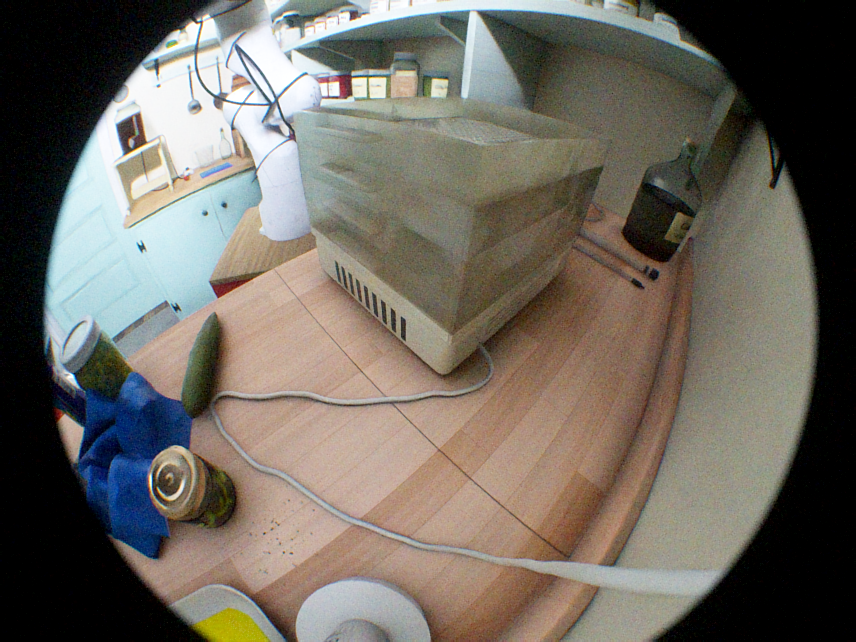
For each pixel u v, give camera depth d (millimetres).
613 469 254
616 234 634
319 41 756
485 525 220
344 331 363
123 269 1162
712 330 250
